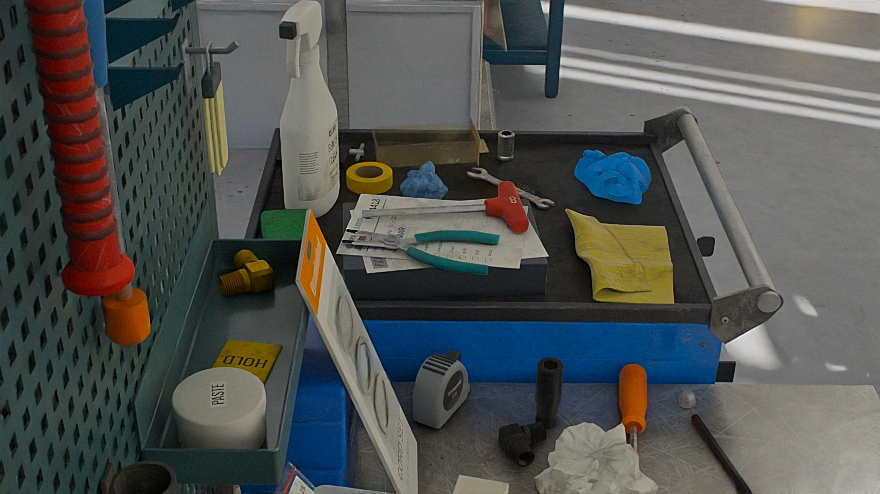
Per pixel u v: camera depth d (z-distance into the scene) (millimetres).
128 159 779
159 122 868
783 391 1301
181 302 938
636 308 1275
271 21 1644
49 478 621
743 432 1238
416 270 1292
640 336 1293
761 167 3820
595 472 1079
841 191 3678
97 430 711
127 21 701
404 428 1176
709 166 1520
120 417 765
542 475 1119
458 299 1310
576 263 1382
